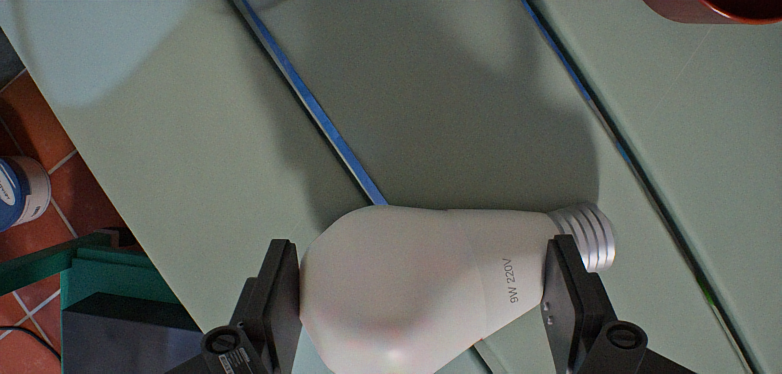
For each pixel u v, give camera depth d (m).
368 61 0.212
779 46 0.209
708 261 0.217
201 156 0.215
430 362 0.167
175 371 0.138
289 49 0.211
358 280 0.161
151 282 0.836
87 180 1.045
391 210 0.179
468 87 0.212
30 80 1.029
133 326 0.739
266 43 0.753
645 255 0.217
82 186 1.046
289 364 0.166
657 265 0.217
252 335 0.147
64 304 0.842
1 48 0.912
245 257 0.219
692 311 0.219
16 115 1.035
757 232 0.216
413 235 0.169
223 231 0.218
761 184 0.214
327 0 0.210
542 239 0.183
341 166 0.217
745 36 0.209
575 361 0.150
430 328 0.162
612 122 0.223
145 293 0.838
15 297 1.070
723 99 0.211
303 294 0.173
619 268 0.217
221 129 0.214
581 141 0.213
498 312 0.175
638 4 0.208
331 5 0.210
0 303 1.071
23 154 1.043
